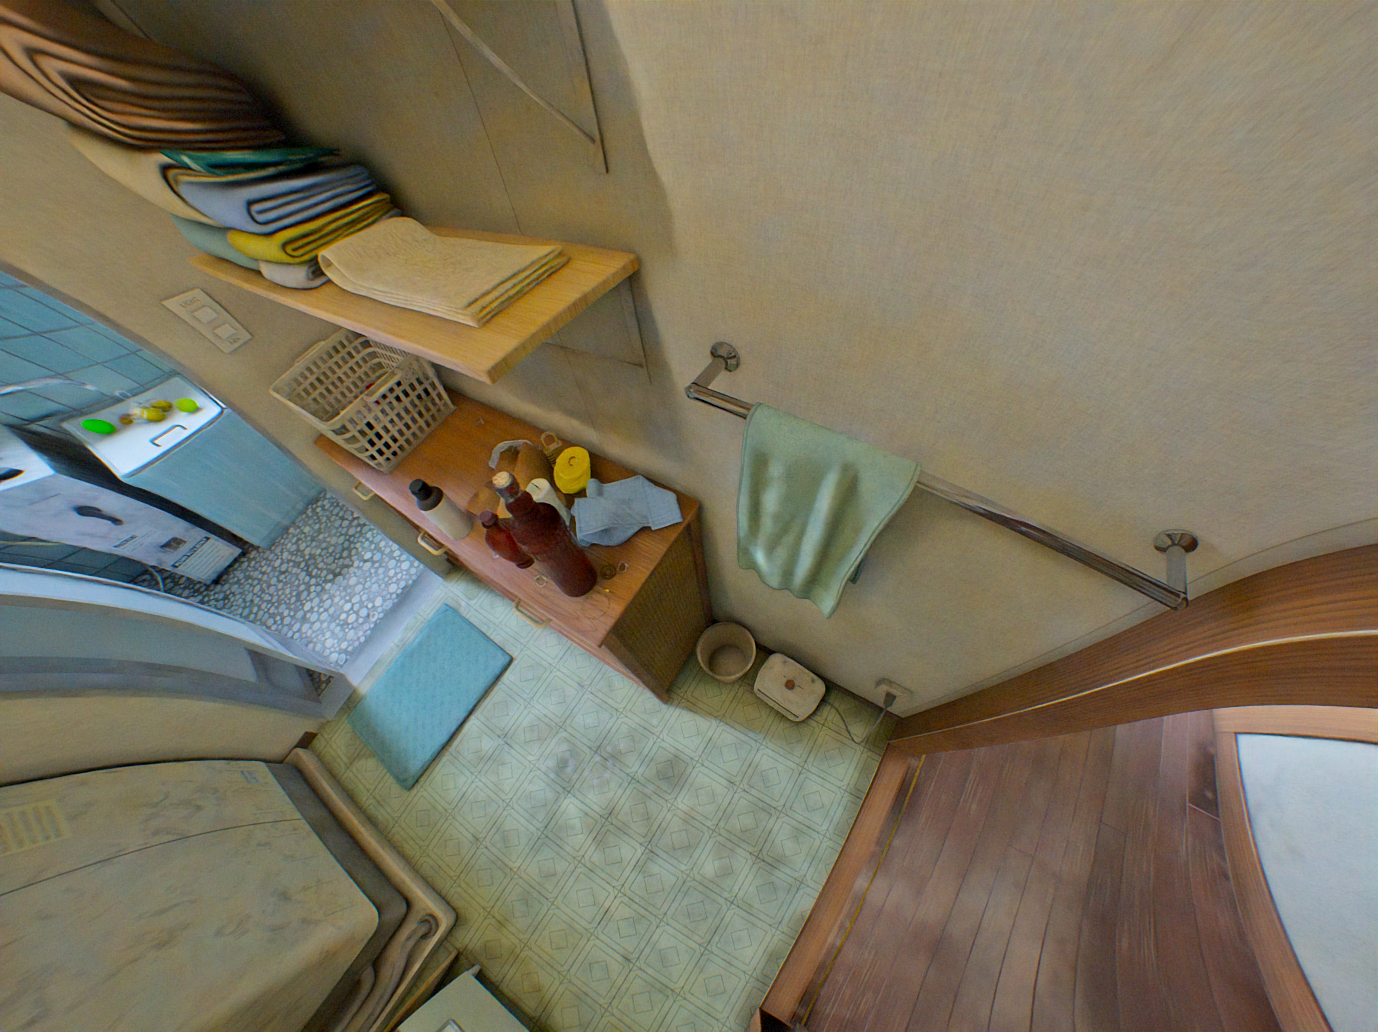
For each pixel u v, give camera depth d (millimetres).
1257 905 956
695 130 308
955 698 953
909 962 976
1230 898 985
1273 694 328
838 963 992
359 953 891
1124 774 1165
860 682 1217
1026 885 1043
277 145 507
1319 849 922
